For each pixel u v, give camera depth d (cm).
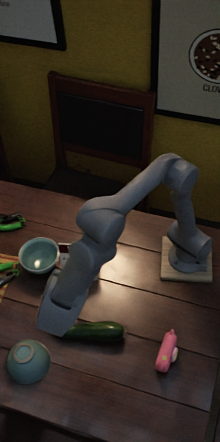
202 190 211.0
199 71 160.2
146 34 157.8
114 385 116.4
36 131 215.0
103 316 127.7
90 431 110.3
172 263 133.8
